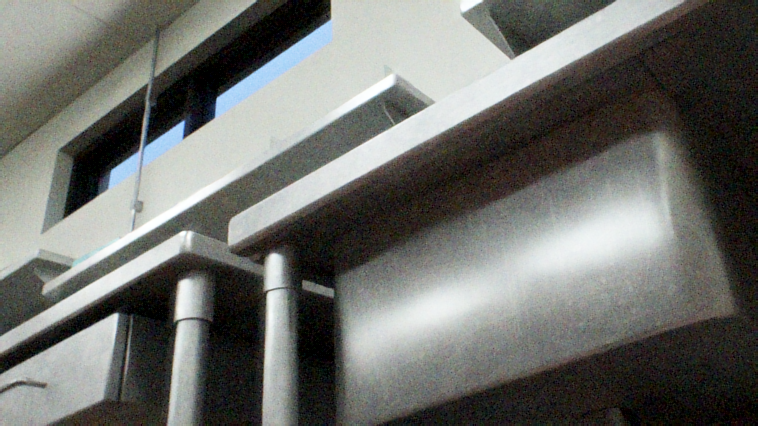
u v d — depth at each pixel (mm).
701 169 740
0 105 3416
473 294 805
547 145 817
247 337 1174
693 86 780
